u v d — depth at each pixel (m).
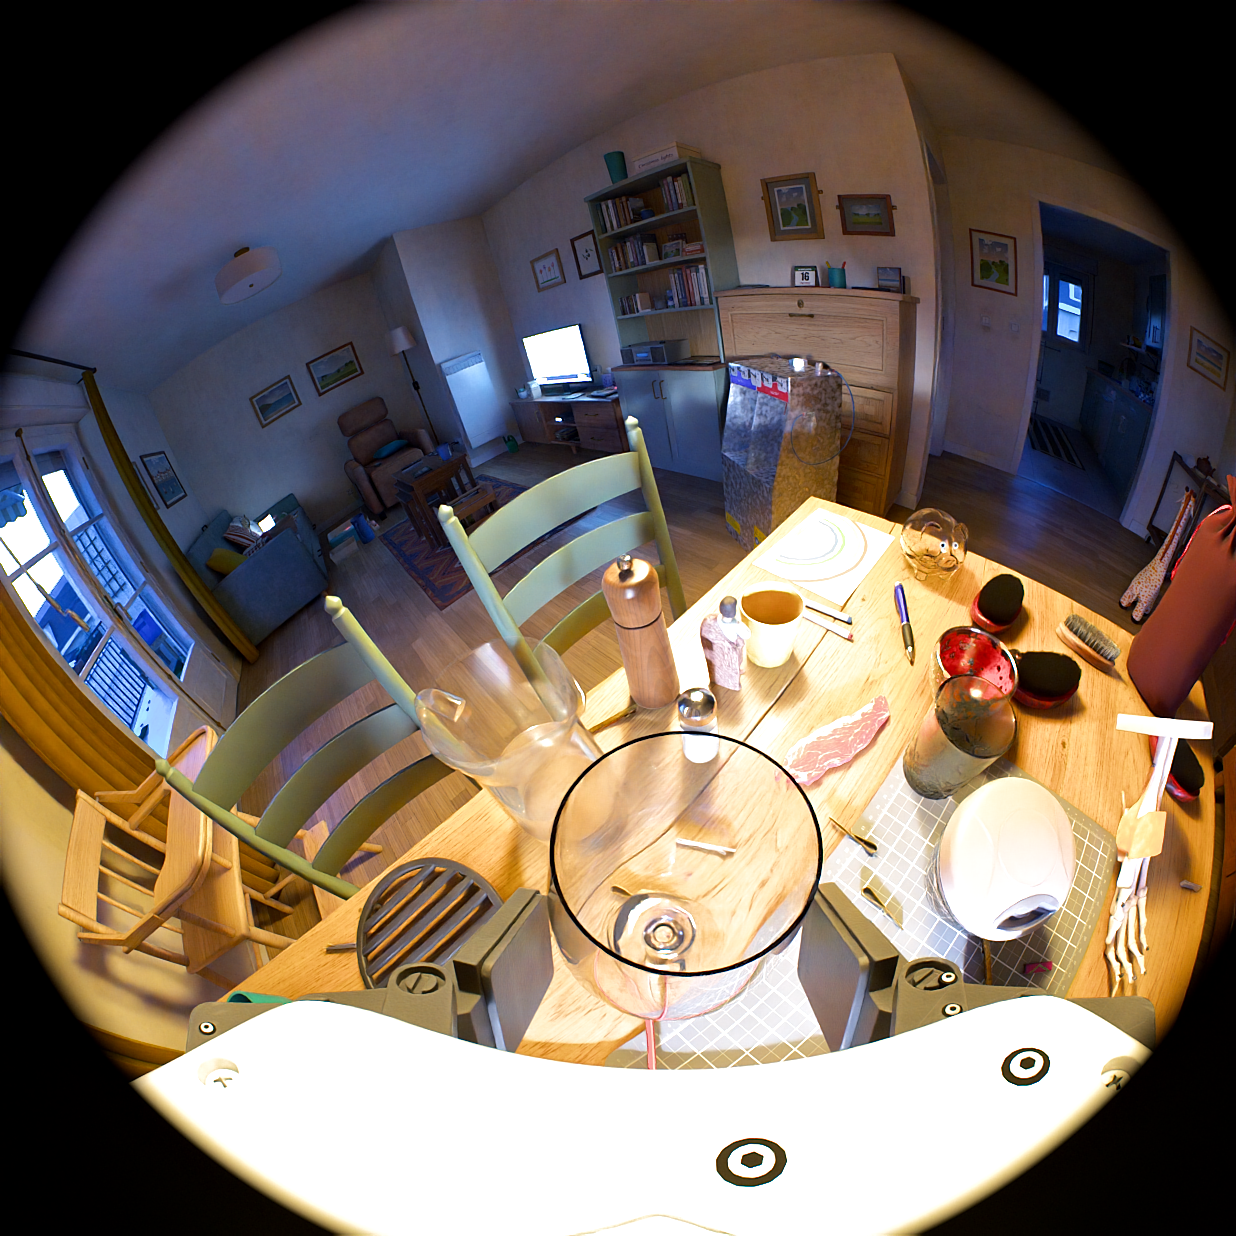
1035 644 0.352
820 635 0.452
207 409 2.164
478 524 2.382
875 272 1.185
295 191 0.750
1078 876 0.162
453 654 1.703
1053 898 0.122
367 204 1.311
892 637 0.424
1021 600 0.367
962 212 1.045
